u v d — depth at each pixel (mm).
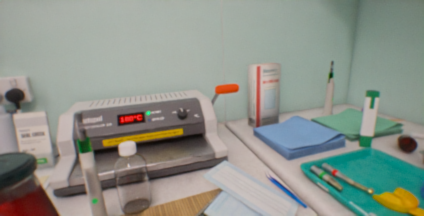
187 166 574
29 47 687
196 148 614
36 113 629
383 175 539
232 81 911
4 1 643
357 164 589
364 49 994
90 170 377
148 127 611
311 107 1062
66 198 513
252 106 852
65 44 713
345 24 1001
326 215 444
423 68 795
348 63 1060
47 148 643
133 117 620
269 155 662
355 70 1049
